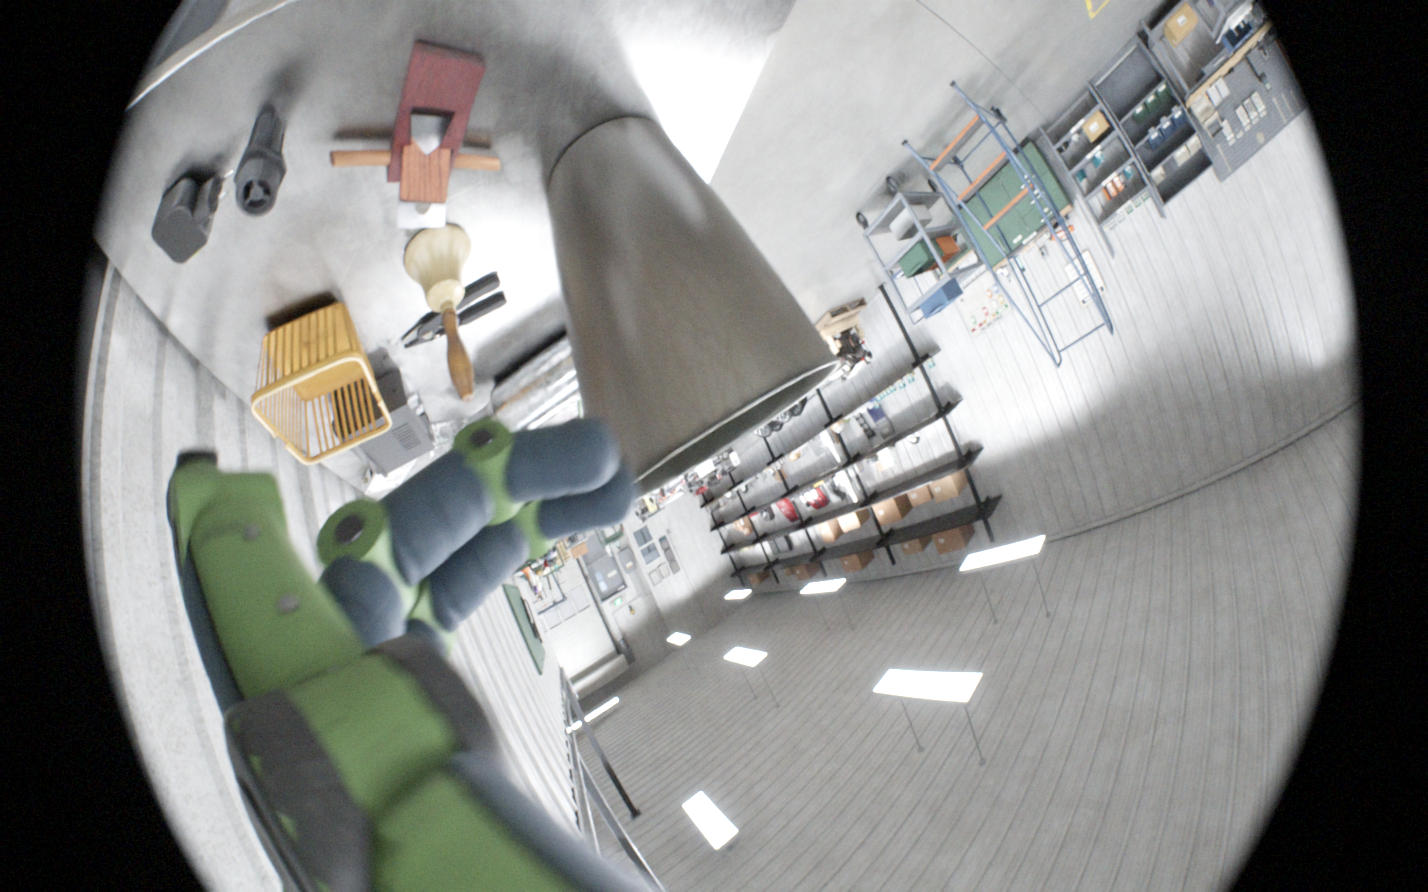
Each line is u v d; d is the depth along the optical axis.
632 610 12.630
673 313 0.320
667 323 0.319
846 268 4.537
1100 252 3.447
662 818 4.641
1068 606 3.612
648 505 8.273
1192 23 1.174
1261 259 1.535
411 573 0.058
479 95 0.259
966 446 6.050
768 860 3.160
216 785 0.084
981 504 5.730
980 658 4.141
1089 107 2.910
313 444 0.436
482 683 1.069
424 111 0.228
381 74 0.185
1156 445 3.313
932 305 3.010
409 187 0.245
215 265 0.160
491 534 0.082
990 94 2.351
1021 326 4.729
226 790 0.091
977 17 1.528
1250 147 1.257
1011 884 1.526
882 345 6.933
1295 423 1.384
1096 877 1.067
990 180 3.970
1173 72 1.795
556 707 2.779
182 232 0.103
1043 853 1.549
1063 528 4.791
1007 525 5.681
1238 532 1.816
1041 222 3.609
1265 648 0.904
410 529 0.058
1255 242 1.559
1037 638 3.625
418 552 0.059
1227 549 1.857
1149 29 1.804
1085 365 4.038
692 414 0.306
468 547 0.078
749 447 11.530
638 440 0.315
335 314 0.296
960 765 2.936
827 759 4.284
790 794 4.043
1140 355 3.315
